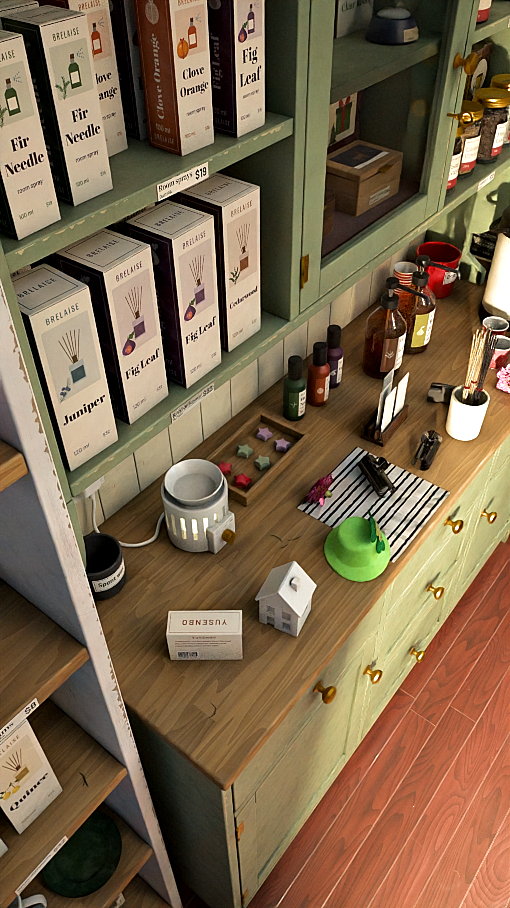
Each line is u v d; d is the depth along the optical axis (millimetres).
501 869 1638
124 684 1051
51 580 737
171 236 803
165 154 782
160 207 857
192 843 1329
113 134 769
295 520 1278
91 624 776
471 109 1354
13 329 521
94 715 960
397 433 1443
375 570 1183
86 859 1231
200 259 855
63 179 676
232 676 1059
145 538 1252
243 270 948
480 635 2081
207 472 1215
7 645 795
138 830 1243
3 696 751
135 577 1191
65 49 610
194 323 899
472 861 1650
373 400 1520
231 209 873
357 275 1169
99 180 700
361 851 1668
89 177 688
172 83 729
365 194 1185
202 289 883
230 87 783
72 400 784
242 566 1205
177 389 947
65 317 723
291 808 1477
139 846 1250
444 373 1585
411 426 1458
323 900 1597
